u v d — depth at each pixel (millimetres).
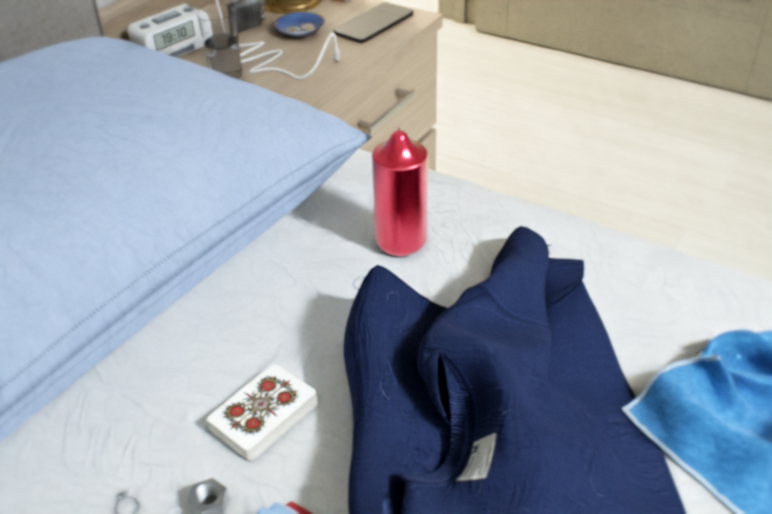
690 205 2015
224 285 921
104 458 747
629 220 1980
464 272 920
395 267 932
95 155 818
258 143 891
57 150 815
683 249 1891
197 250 830
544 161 2184
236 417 757
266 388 782
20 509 709
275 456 742
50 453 754
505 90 2477
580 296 845
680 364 758
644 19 2436
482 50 2680
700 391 749
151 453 750
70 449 756
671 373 751
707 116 2323
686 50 2418
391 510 621
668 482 700
